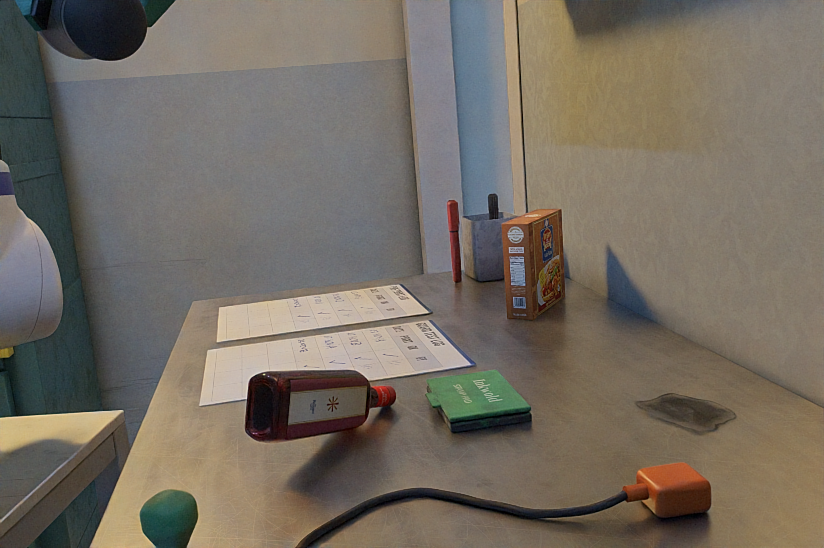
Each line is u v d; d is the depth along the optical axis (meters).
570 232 1.238
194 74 2.338
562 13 1.171
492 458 0.642
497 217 1.284
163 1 0.363
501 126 2.525
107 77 2.300
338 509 0.580
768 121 0.723
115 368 2.456
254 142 2.403
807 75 0.666
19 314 0.922
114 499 0.628
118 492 0.640
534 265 1.033
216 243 2.439
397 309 1.146
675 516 0.531
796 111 0.684
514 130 1.443
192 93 2.347
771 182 0.728
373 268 2.538
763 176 0.739
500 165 2.548
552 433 0.680
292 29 2.362
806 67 0.666
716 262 0.834
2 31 1.932
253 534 0.556
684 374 0.795
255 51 2.356
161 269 2.425
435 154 2.419
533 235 1.027
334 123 2.433
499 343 0.948
